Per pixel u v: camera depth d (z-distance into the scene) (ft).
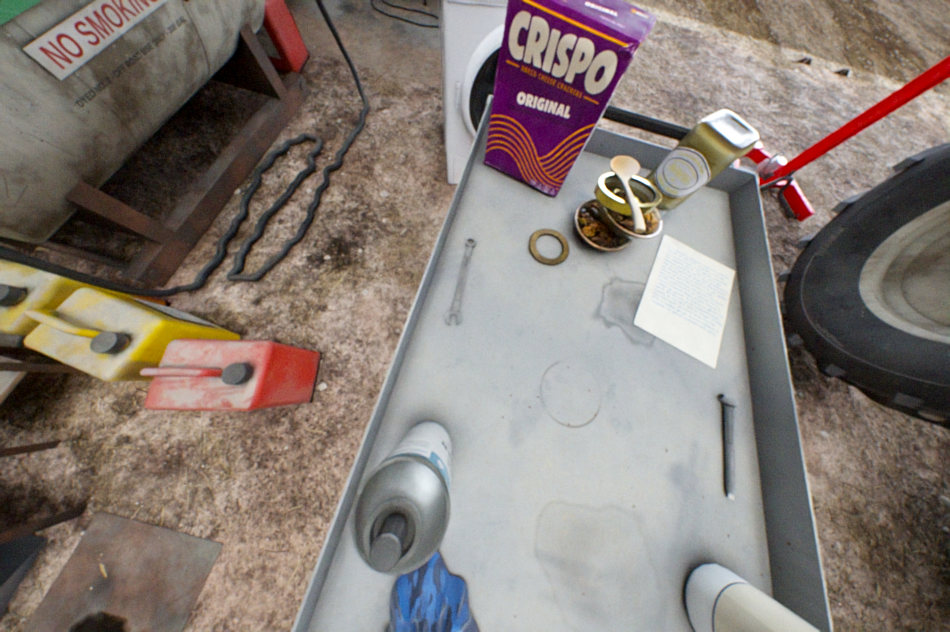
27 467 2.851
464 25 2.626
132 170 4.170
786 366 1.076
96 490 2.847
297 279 3.863
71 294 2.652
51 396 3.083
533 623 0.840
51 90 2.207
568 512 0.951
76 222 3.799
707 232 1.471
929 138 6.931
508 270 1.257
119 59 2.531
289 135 4.732
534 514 0.938
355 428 3.302
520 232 1.337
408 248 4.225
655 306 1.269
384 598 0.822
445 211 4.540
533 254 1.278
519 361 1.116
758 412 1.128
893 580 3.370
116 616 2.548
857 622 3.178
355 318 3.762
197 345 2.447
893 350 2.990
